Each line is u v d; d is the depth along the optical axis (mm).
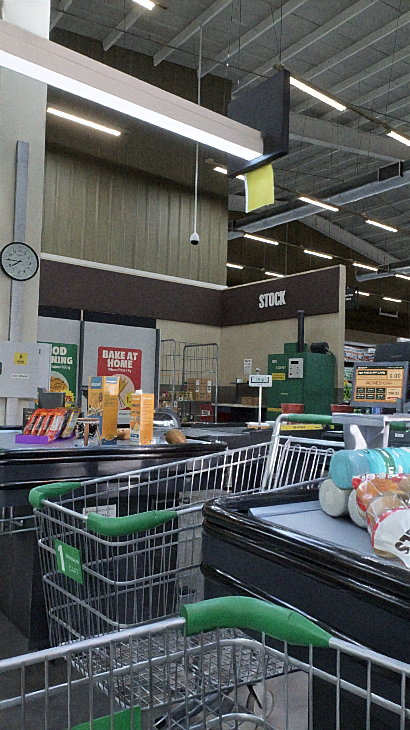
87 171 9454
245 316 10554
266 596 831
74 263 9236
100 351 6273
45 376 5322
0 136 5103
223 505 1034
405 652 631
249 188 3235
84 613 1881
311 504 1155
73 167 9297
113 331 6382
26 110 5259
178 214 10648
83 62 2399
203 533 994
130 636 554
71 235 9248
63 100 9243
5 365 4957
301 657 776
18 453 1770
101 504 1956
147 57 10286
